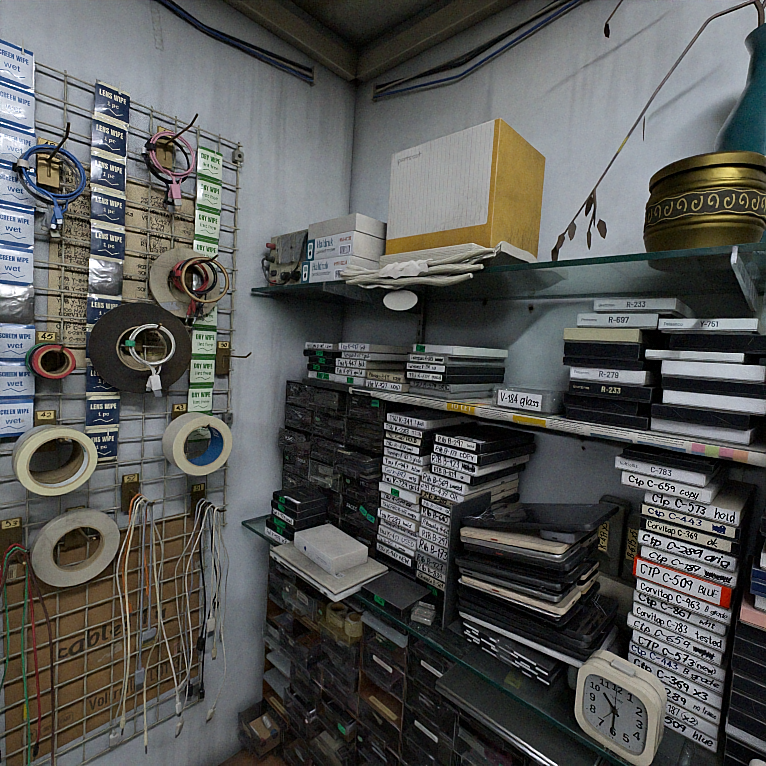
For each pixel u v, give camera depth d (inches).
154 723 37.08
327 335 47.73
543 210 33.33
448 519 29.93
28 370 28.72
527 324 34.25
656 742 18.60
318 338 46.88
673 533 20.87
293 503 35.85
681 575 20.39
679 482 20.68
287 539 36.52
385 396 32.73
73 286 30.82
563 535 22.94
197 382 36.92
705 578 19.85
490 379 33.36
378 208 45.33
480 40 37.02
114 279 31.77
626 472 22.14
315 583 30.73
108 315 30.83
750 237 18.12
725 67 25.78
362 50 46.87
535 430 33.84
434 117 40.36
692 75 26.88
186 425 31.93
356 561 32.58
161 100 33.86
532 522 23.98
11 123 27.13
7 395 28.10
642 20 28.72
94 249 30.78
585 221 31.23
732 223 17.86
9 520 28.76
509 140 27.30
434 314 40.44
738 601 22.70
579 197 31.51
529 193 29.88
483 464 27.96
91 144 30.20
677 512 20.78
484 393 32.60
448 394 29.78
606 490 30.35
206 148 35.81
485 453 28.43
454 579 27.59
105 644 33.73
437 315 40.21
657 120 28.16
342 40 45.66
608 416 22.68
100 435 32.08
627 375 22.35
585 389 23.39
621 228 29.63
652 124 28.36
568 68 32.01
